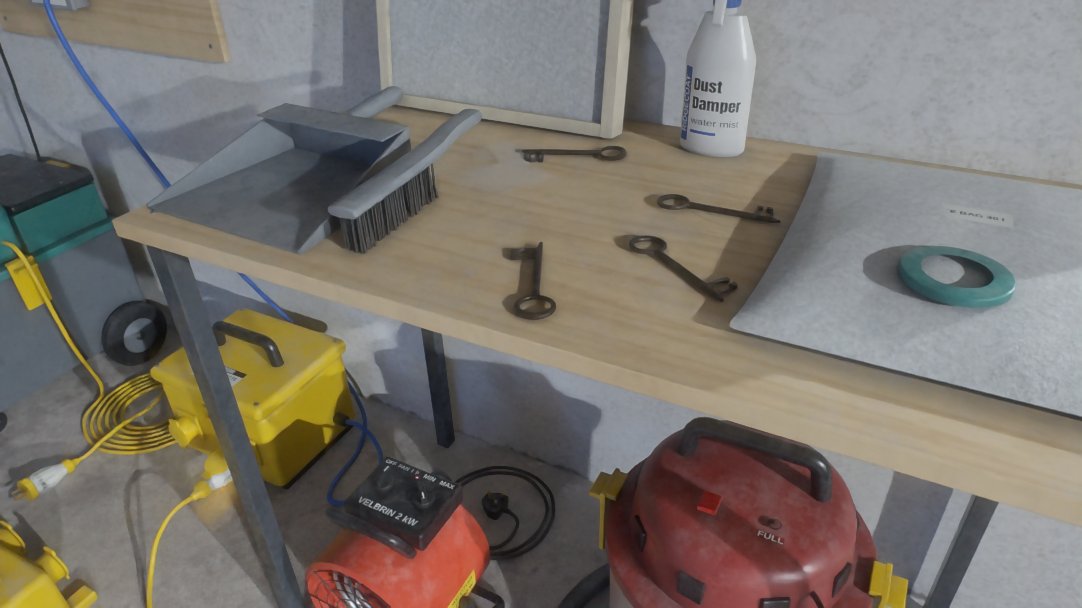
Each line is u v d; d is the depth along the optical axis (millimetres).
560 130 1037
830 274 647
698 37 899
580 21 972
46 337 1723
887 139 940
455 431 1691
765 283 665
